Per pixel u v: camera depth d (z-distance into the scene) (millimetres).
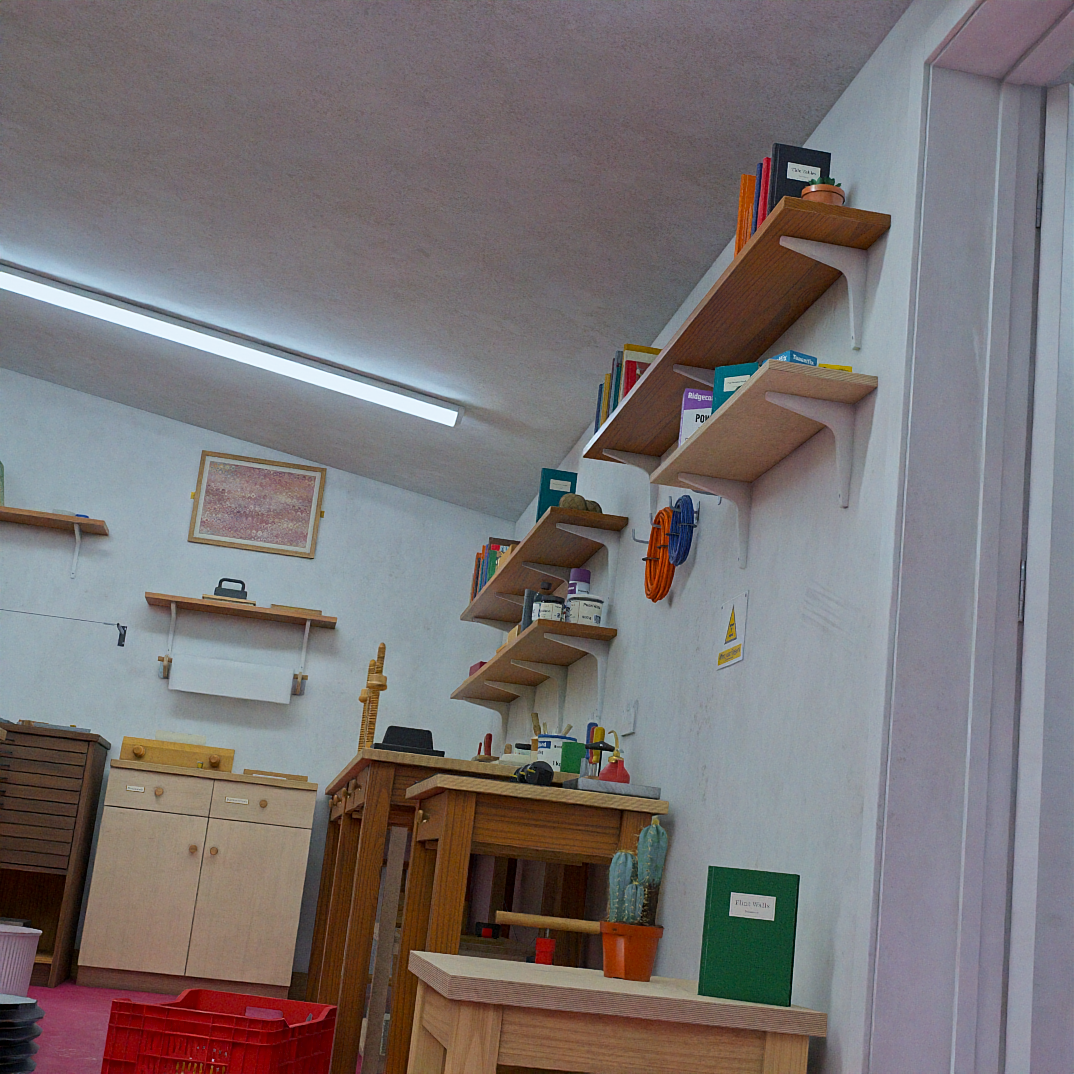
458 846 3599
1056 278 2653
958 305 2647
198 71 3867
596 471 5425
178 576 7027
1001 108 2724
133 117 4215
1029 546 2573
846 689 2708
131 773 6502
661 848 2899
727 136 3506
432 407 5834
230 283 5251
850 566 2777
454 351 5315
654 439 4274
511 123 3706
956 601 2542
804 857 2796
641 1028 2471
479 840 3633
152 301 5641
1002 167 2700
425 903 4219
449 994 2403
